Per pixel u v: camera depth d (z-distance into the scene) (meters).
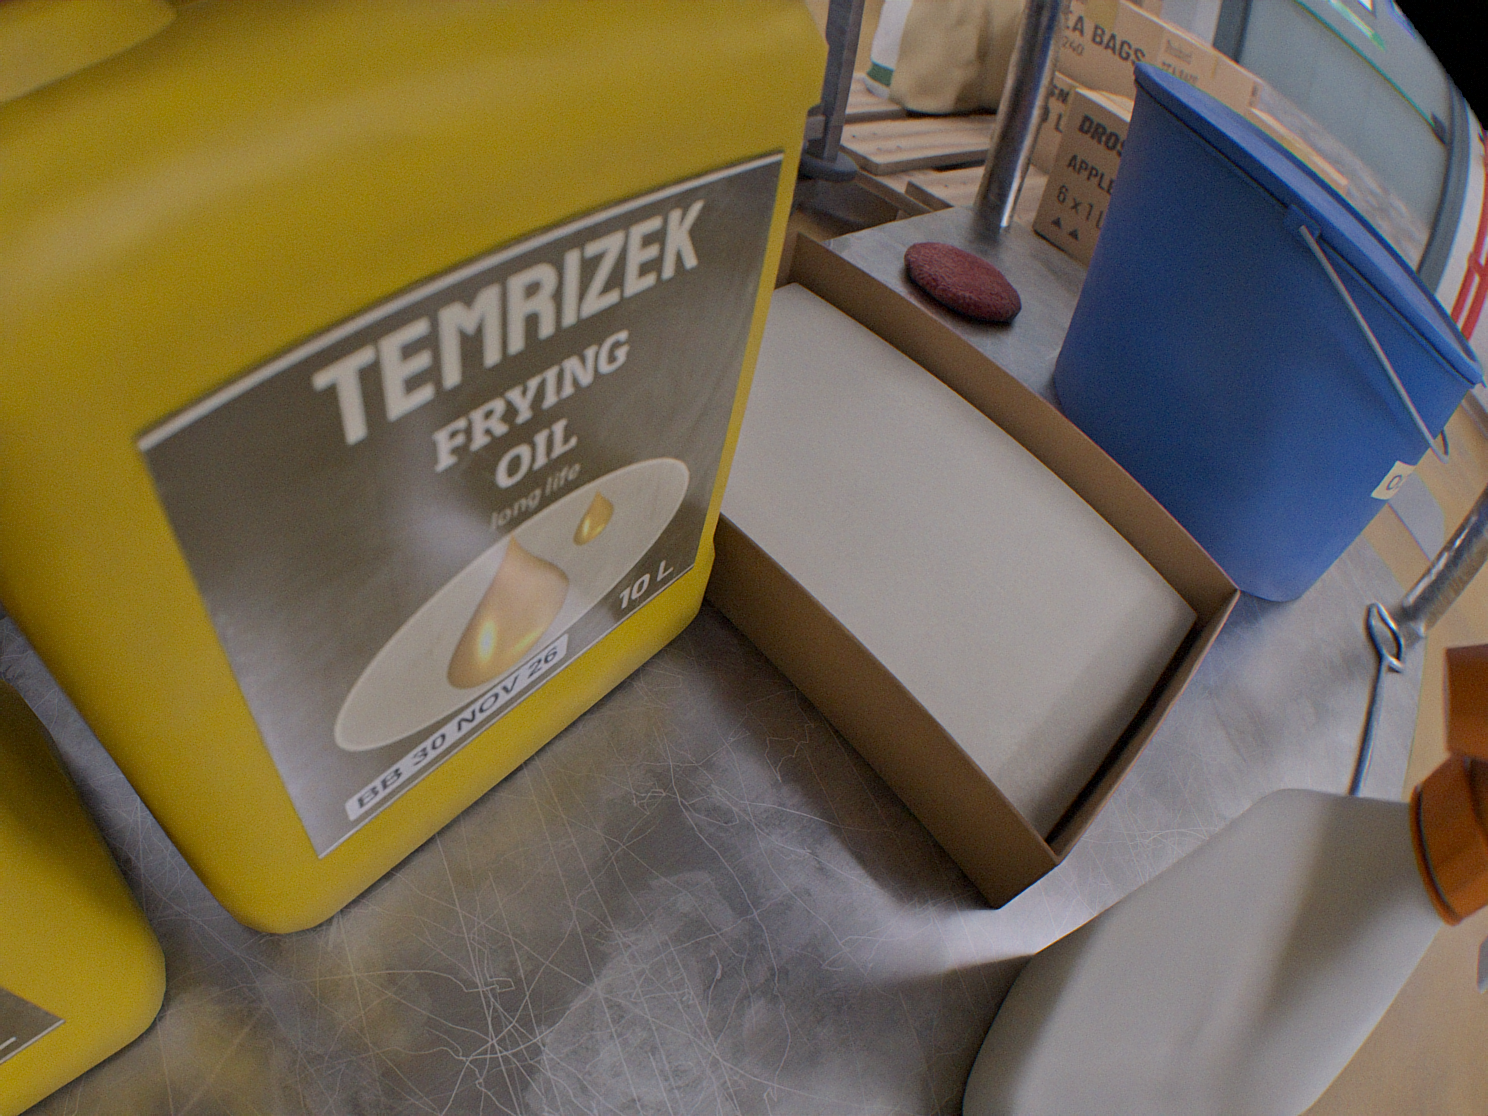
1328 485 0.271
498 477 0.194
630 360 0.194
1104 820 0.315
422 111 0.109
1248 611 0.364
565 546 0.239
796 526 0.372
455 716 0.266
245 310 0.118
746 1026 0.293
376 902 0.323
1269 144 0.257
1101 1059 0.187
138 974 0.274
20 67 0.098
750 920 0.311
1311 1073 0.116
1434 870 0.085
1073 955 0.241
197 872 0.284
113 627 0.153
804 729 0.345
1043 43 0.389
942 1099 0.272
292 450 0.147
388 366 0.147
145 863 0.336
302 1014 0.305
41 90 0.100
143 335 0.108
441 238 0.132
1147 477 0.381
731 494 0.382
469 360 0.159
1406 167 0.678
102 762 0.358
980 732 0.319
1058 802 0.302
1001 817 0.276
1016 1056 0.240
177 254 0.102
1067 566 0.357
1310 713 0.330
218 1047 0.301
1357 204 1.060
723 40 0.129
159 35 0.108
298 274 0.118
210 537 0.149
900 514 0.374
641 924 0.313
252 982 0.312
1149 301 0.318
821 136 0.615
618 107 0.128
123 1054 0.301
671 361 0.206
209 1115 0.290
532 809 0.337
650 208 0.157
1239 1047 0.132
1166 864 0.302
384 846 0.295
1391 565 0.658
